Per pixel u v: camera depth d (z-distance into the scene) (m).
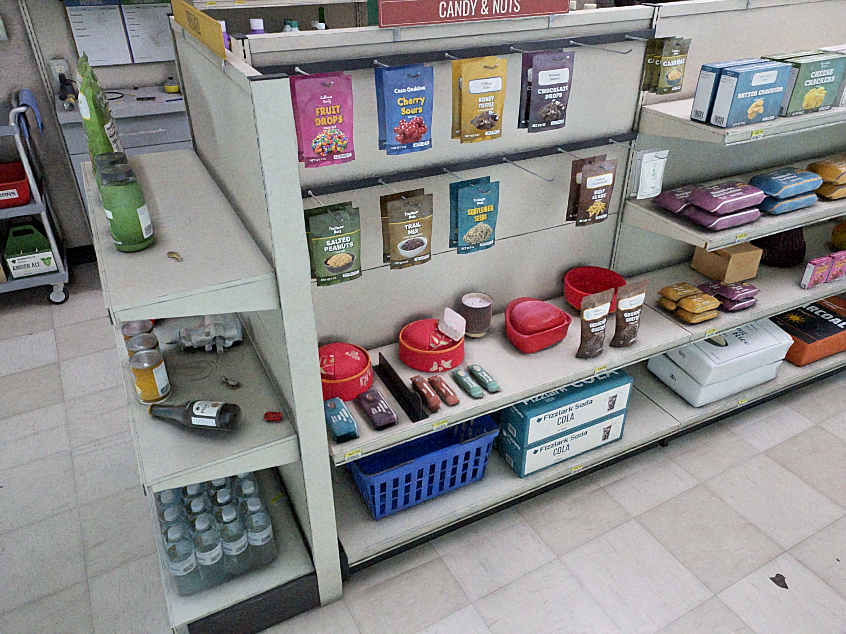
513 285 2.165
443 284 2.026
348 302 1.895
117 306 1.161
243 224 1.524
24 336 2.964
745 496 2.137
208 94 1.526
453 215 1.721
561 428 1.970
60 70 3.058
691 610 1.790
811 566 1.913
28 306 3.191
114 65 3.174
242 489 1.711
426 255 1.682
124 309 1.169
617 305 1.936
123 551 1.961
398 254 1.641
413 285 1.974
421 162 1.789
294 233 1.234
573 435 2.016
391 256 1.644
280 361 1.514
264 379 1.661
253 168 1.265
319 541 1.668
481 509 1.938
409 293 1.982
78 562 1.930
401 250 1.635
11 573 1.903
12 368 2.755
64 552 1.961
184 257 1.323
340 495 1.943
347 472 2.023
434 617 1.769
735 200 1.934
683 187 2.152
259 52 1.467
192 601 1.649
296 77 1.377
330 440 1.654
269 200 1.182
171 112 3.029
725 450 2.319
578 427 2.009
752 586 1.855
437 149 1.793
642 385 2.395
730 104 1.784
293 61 1.512
